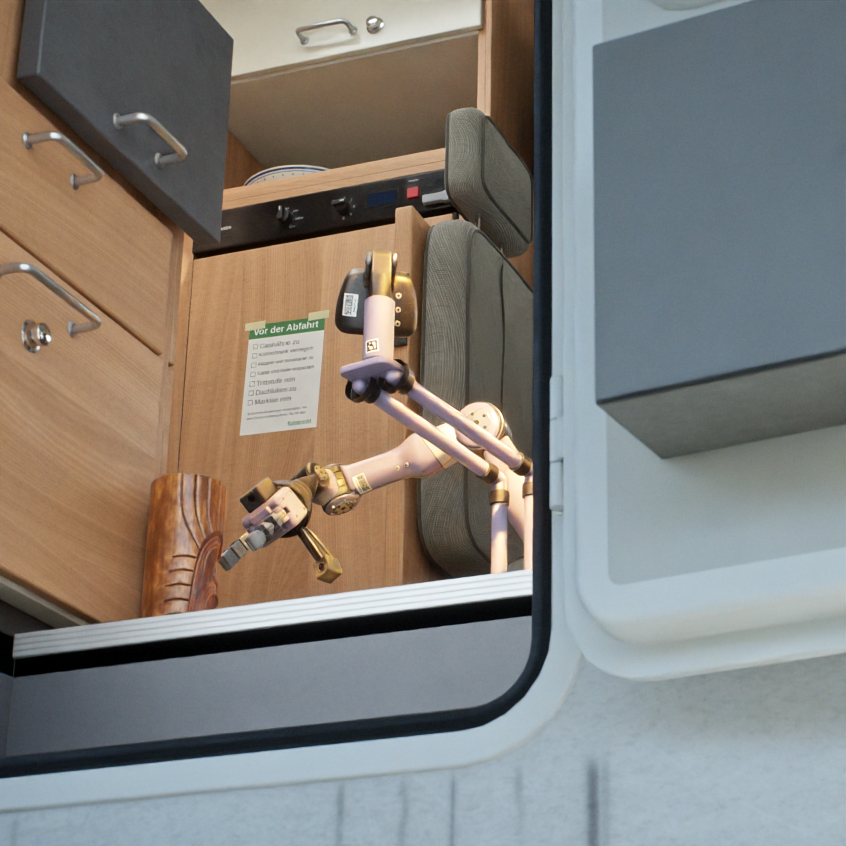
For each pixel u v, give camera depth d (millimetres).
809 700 1392
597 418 1412
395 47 3876
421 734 1500
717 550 1337
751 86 1324
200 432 3686
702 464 1363
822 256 1258
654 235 1317
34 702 1961
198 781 1513
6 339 2098
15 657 1982
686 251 1302
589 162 1491
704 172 1317
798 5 1330
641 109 1356
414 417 2300
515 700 1477
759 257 1277
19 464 2090
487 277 3248
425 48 3868
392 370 2228
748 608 1321
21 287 2136
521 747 1446
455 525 3030
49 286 2116
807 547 1310
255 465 3624
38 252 2175
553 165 1610
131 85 2352
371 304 2263
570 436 1461
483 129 3396
